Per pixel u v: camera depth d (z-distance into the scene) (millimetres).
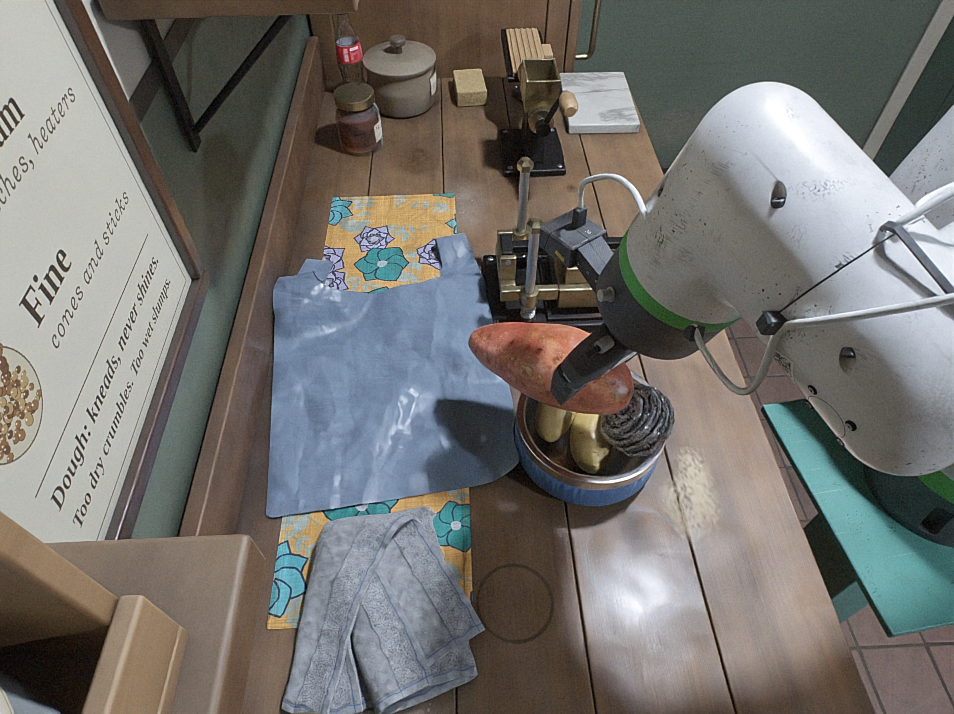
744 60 2083
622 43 2022
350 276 965
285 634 639
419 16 1291
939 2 1966
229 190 803
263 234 885
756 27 2001
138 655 163
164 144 626
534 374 637
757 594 659
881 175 334
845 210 320
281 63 1078
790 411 826
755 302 354
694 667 616
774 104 340
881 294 310
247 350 770
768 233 335
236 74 623
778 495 729
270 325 868
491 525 710
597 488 672
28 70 410
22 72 404
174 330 606
